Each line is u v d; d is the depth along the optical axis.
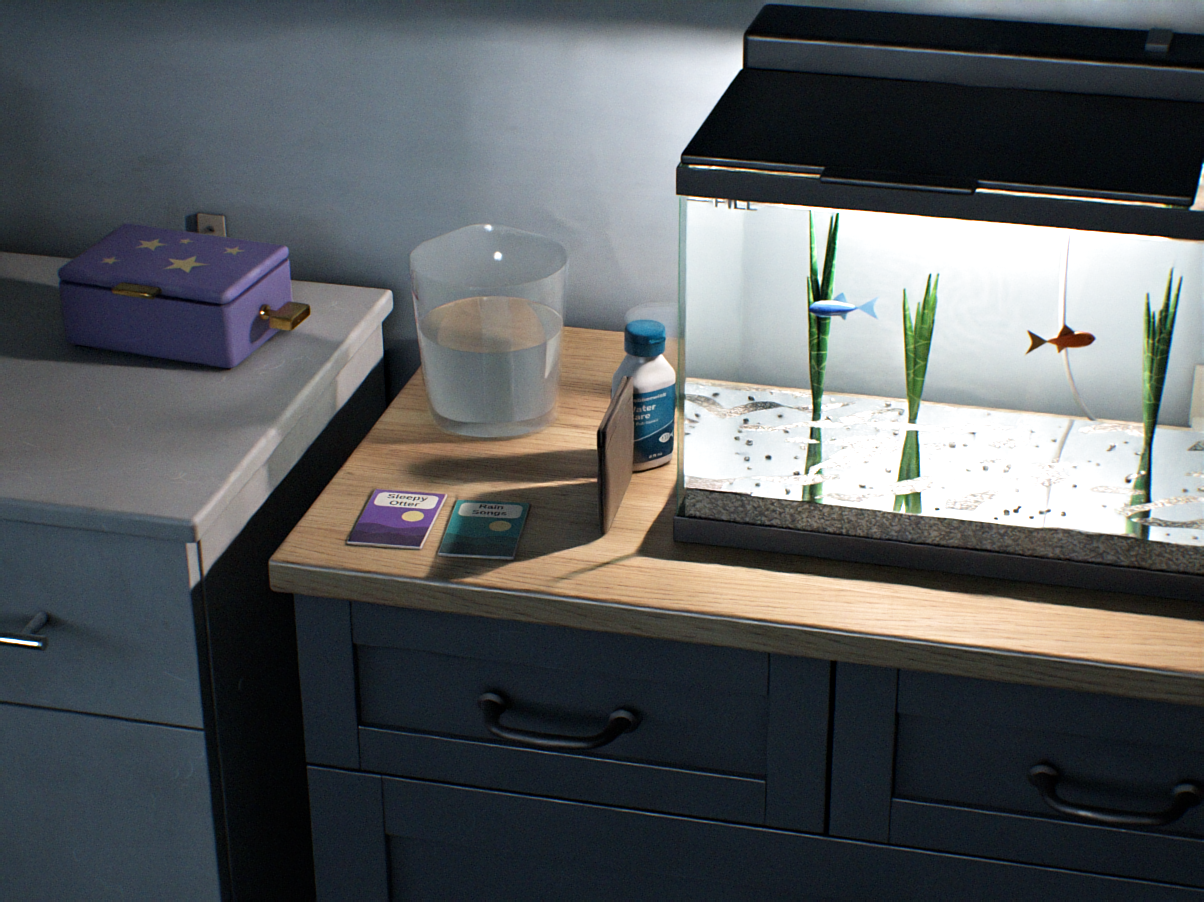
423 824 2.109
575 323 2.382
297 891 2.390
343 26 2.298
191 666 2.103
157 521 2.028
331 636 2.042
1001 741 1.949
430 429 2.192
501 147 2.316
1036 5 2.140
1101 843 1.962
